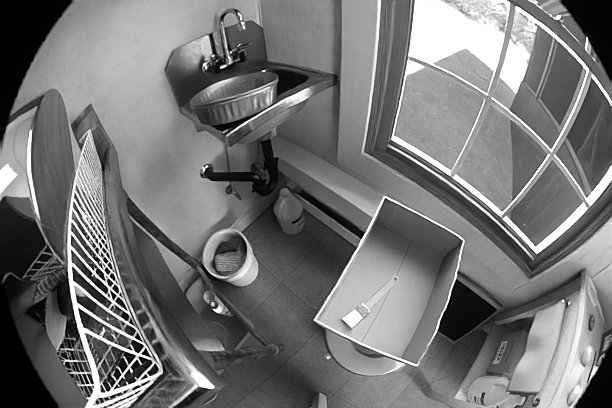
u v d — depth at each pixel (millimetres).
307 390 777
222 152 838
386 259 629
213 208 976
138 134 463
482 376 491
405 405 672
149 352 144
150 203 644
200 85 532
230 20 443
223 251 981
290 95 478
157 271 384
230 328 954
